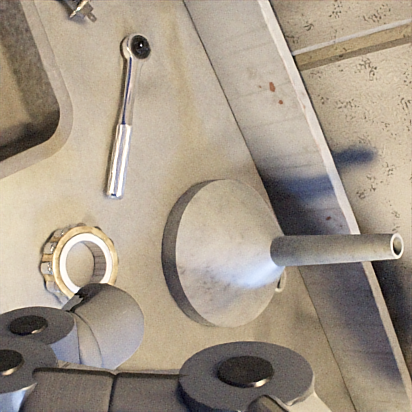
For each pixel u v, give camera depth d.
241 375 0.080
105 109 0.503
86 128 0.490
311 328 0.658
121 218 0.506
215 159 0.582
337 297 0.634
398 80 0.518
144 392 0.079
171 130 0.549
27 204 0.450
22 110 0.444
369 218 0.610
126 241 0.507
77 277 0.473
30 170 0.453
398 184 0.569
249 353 0.086
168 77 0.551
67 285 0.448
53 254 0.443
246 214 0.532
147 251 0.521
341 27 0.527
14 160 0.402
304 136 0.562
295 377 0.079
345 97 0.560
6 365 0.084
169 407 0.077
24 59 0.429
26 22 0.415
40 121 0.438
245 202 0.545
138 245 0.515
